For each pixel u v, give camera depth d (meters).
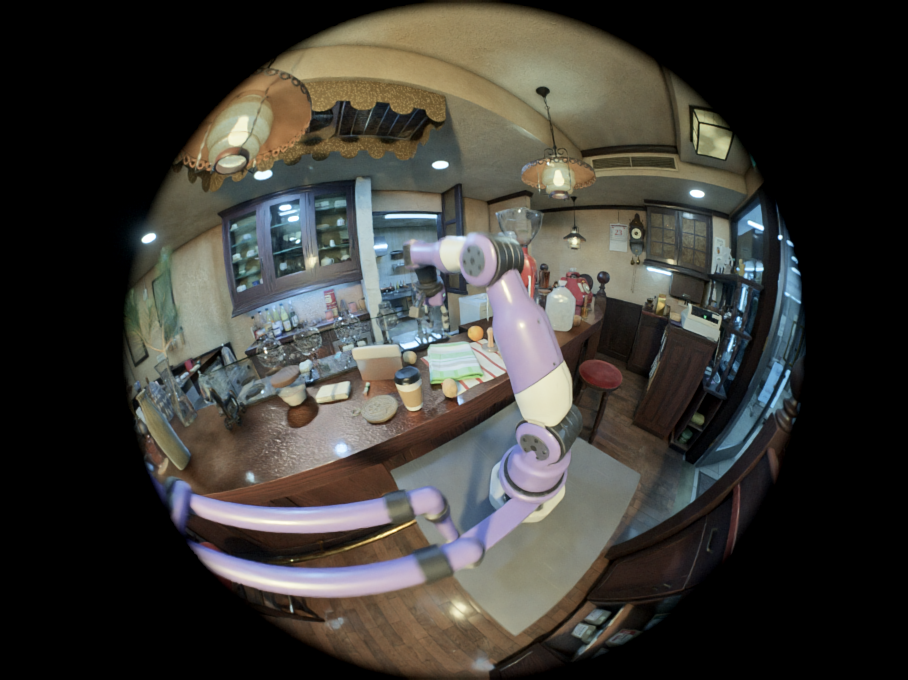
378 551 0.632
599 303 1.419
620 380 0.996
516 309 0.190
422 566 0.052
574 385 2.022
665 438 1.047
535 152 0.974
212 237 0.616
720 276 0.594
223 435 0.252
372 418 0.417
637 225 1.529
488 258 0.183
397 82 0.287
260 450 0.269
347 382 0.539
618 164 0.925
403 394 0.425
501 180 1.614
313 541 0.503
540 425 0.197
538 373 0.184
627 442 1.176
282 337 1.283
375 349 0.538
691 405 0.852
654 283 1.691
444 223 2.136
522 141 0.847
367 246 1.479
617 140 0.710
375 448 0.360
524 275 0.853
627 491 0.239
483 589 0.136
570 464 0.345
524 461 0.222
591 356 1.623
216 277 0.798
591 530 0.196
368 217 1.380
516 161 1.164
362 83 0.228
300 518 0.056
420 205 1.920
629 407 1.536
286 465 0.261
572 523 0.222
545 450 0.187
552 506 0.236
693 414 0.761
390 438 0.377
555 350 0.188
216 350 0.939
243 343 1.184
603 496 0.252
